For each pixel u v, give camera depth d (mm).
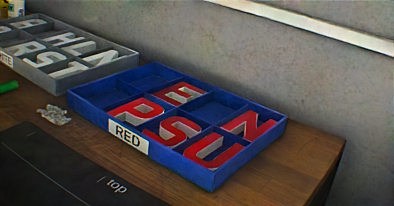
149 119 662
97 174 521
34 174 486
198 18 875
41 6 1158
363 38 692
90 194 479
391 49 671
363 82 727
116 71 854
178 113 706
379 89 714
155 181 542
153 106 705
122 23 992
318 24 728
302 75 785
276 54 802
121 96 757
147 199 495
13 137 550
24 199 436
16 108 638
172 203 505
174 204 504
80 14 1068
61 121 626
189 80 833
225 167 556
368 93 726
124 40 1001
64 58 829
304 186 591
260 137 645
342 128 766
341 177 789
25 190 451
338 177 792
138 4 952
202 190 543
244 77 850
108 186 502
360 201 778
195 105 758
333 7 725
